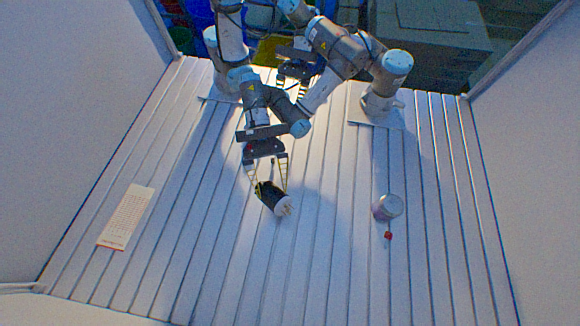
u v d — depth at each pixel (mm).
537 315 526
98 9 624
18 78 484
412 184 725
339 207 686
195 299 572
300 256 622
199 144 782
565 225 502
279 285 590
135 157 750
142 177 718
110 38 673
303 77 703
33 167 538
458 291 591
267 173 733
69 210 640
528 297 552
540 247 545
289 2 598
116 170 728
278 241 639
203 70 937
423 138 805
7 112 476
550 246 524
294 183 719
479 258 628
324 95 581
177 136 790
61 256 611
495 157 720
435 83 1662
